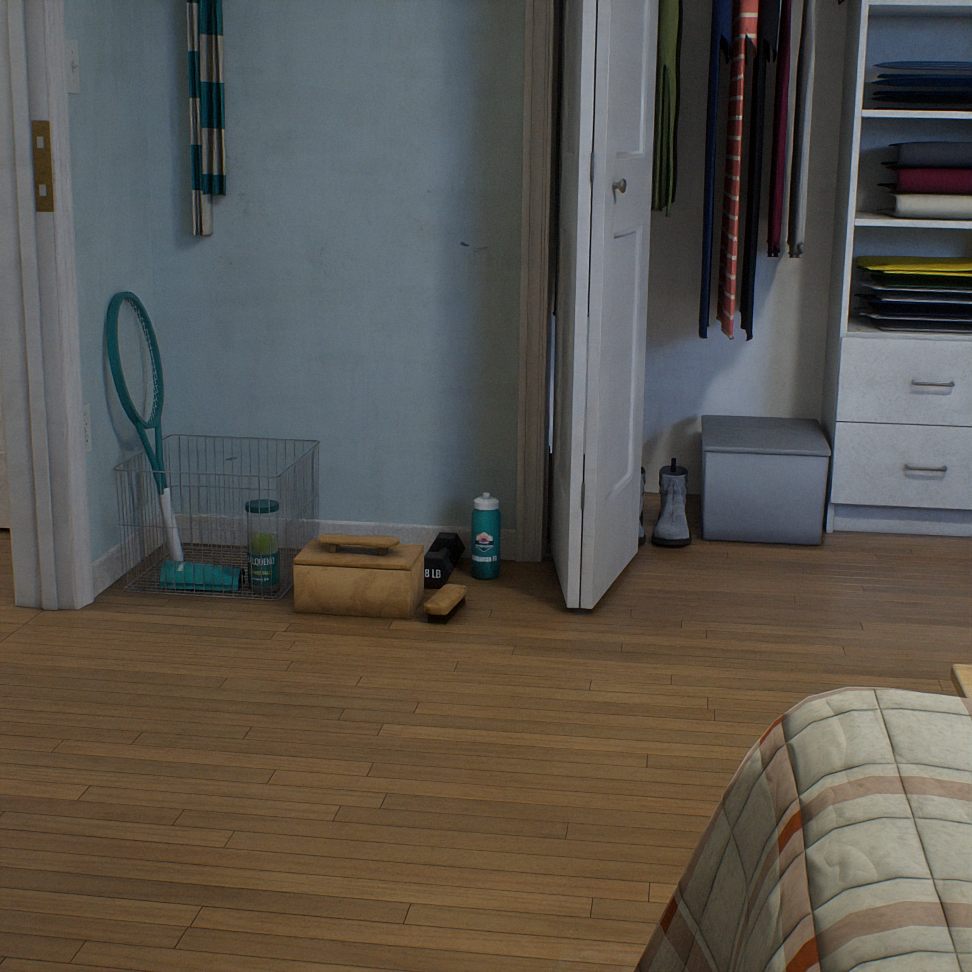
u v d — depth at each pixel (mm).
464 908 2069
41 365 3170
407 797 2410
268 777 2476
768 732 1297
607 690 2882
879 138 4115
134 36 3498
